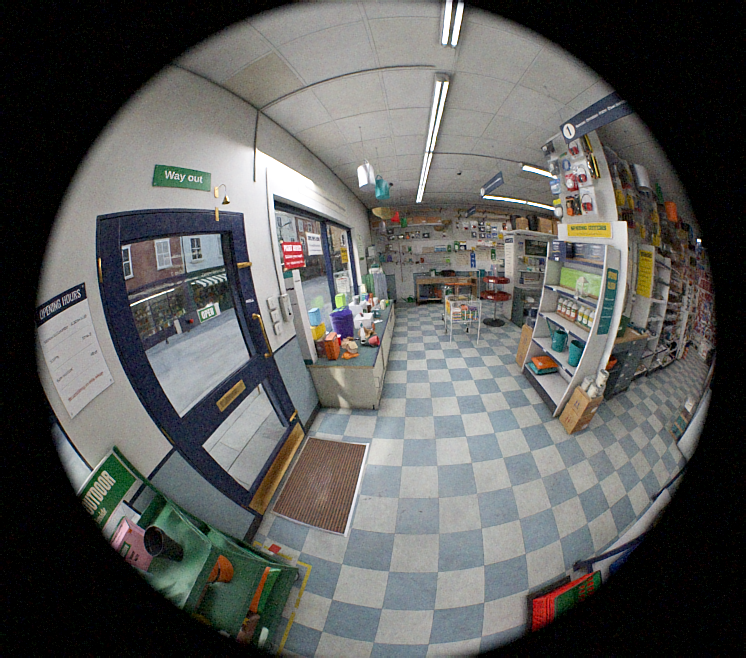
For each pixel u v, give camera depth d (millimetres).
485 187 2246
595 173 485
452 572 449
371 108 1044
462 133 1399
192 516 335
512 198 3540
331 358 1990
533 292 3567
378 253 5972
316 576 472
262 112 743
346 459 1459
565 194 1103
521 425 1434
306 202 1854
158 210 384
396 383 2468
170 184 386
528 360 2093
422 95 817
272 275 1411
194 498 438
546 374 1813
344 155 2028
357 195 4000
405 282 6204
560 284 1592
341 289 4891
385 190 2106
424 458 1392
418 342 3524
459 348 3113
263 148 973
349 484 1219
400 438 1640
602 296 841
